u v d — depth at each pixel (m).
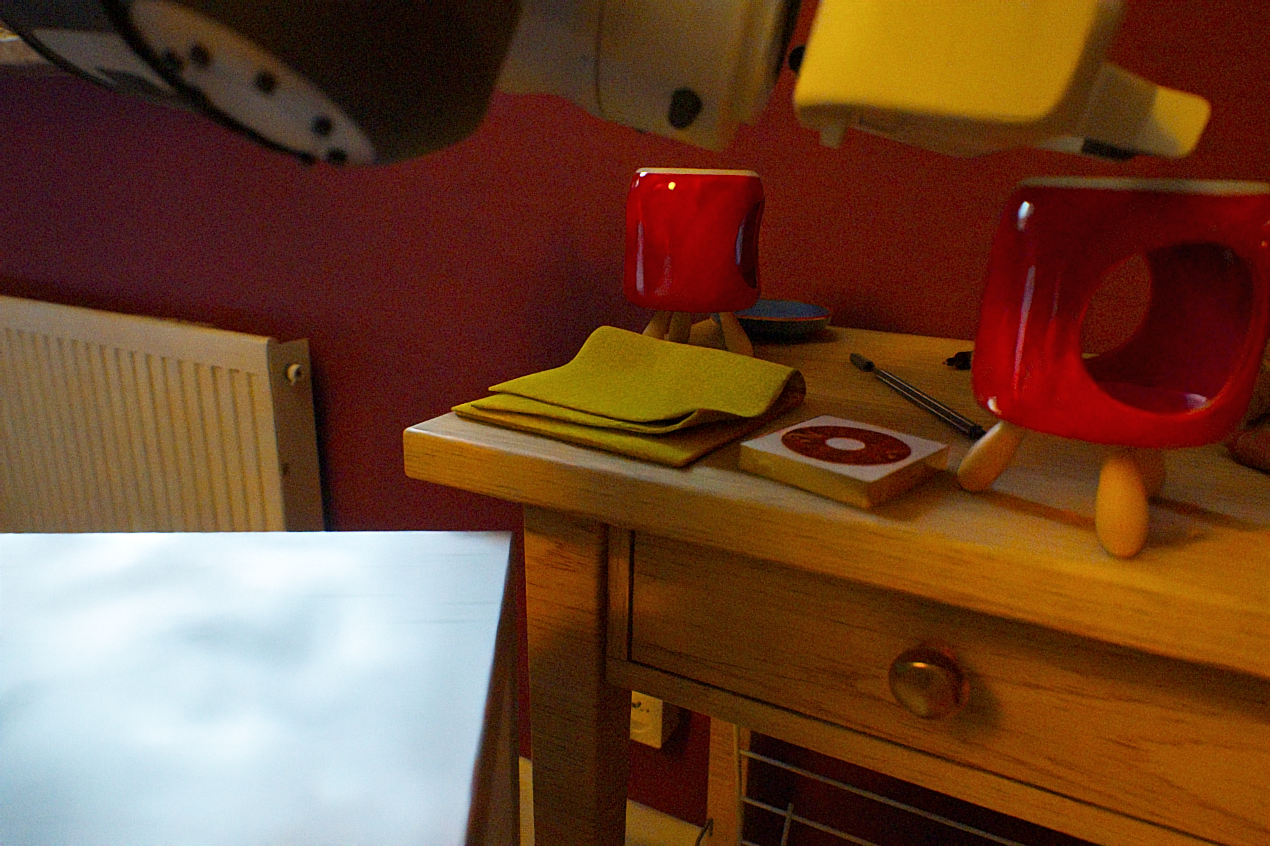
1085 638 0.362
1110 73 0.254
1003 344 0.324
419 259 0.986
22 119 1.270
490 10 0.211
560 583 0.480
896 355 0.659
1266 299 0.291
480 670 0.298
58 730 0.261
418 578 0.363
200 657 0.301
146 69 0.263
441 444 0.434
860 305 0.765
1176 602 0.294
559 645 0.493
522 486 0.416
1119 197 0.286
